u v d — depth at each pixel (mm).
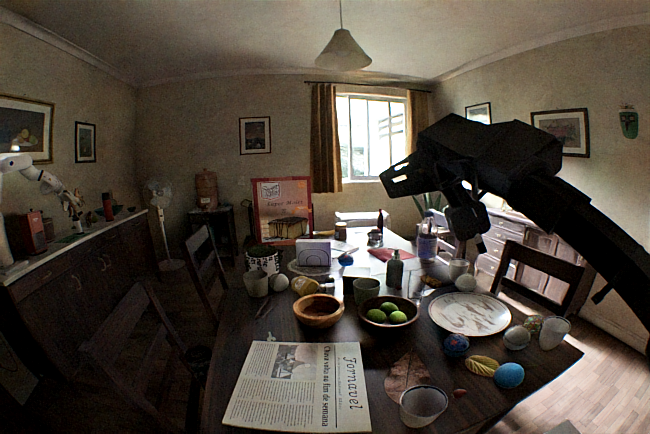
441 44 1930
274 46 2077
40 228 842
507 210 1905
